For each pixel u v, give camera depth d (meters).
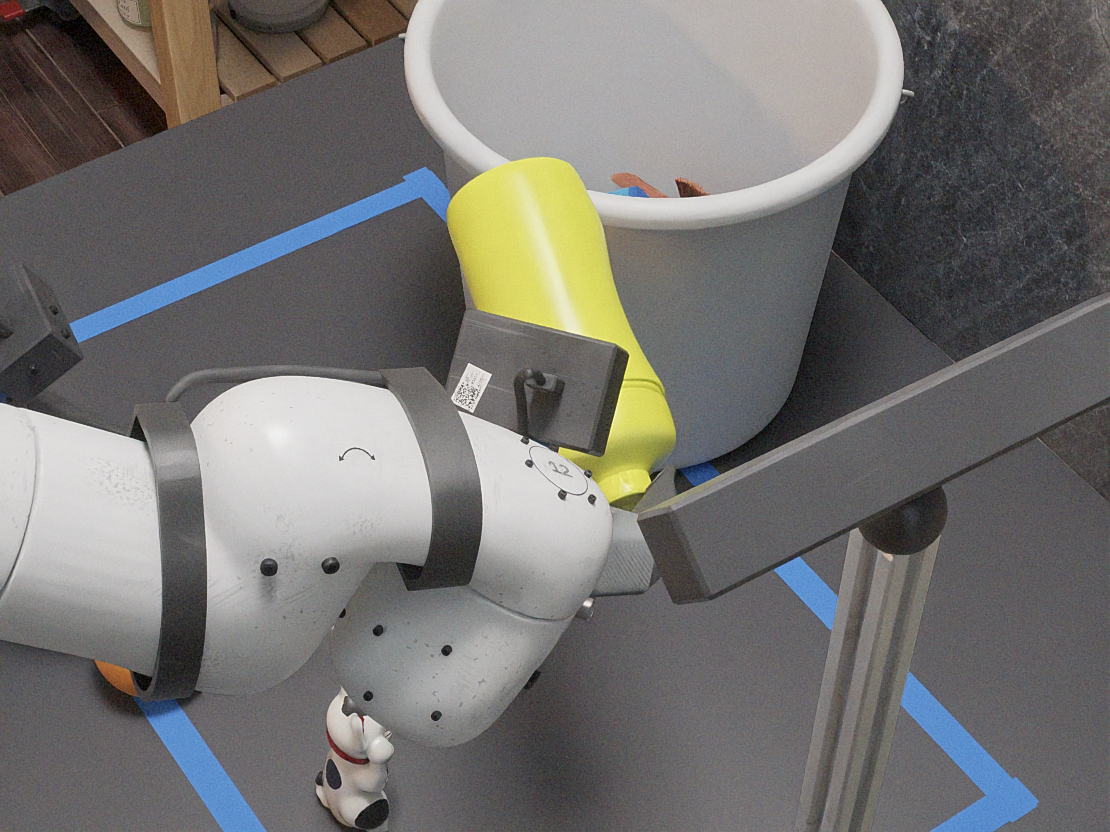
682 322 1.285
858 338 1.506
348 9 2.641
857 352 1.497
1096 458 1.400
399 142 1.637
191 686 0.762
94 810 1.243
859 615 0.679
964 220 1.412
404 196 1.596
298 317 1.511
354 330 1.504
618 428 1.007
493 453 0.787
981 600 1.354
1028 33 1.278
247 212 1.582
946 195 1.417
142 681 0.796
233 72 2.558
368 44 2.619
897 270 1.504
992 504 1.407
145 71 2.569
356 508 0.737
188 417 1.447
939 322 1.487
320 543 0.736
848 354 1.495
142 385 1.466
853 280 1.544
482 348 0.877
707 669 1.316
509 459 0.790
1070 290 1.348
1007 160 1.346
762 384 1.378
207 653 0.751
